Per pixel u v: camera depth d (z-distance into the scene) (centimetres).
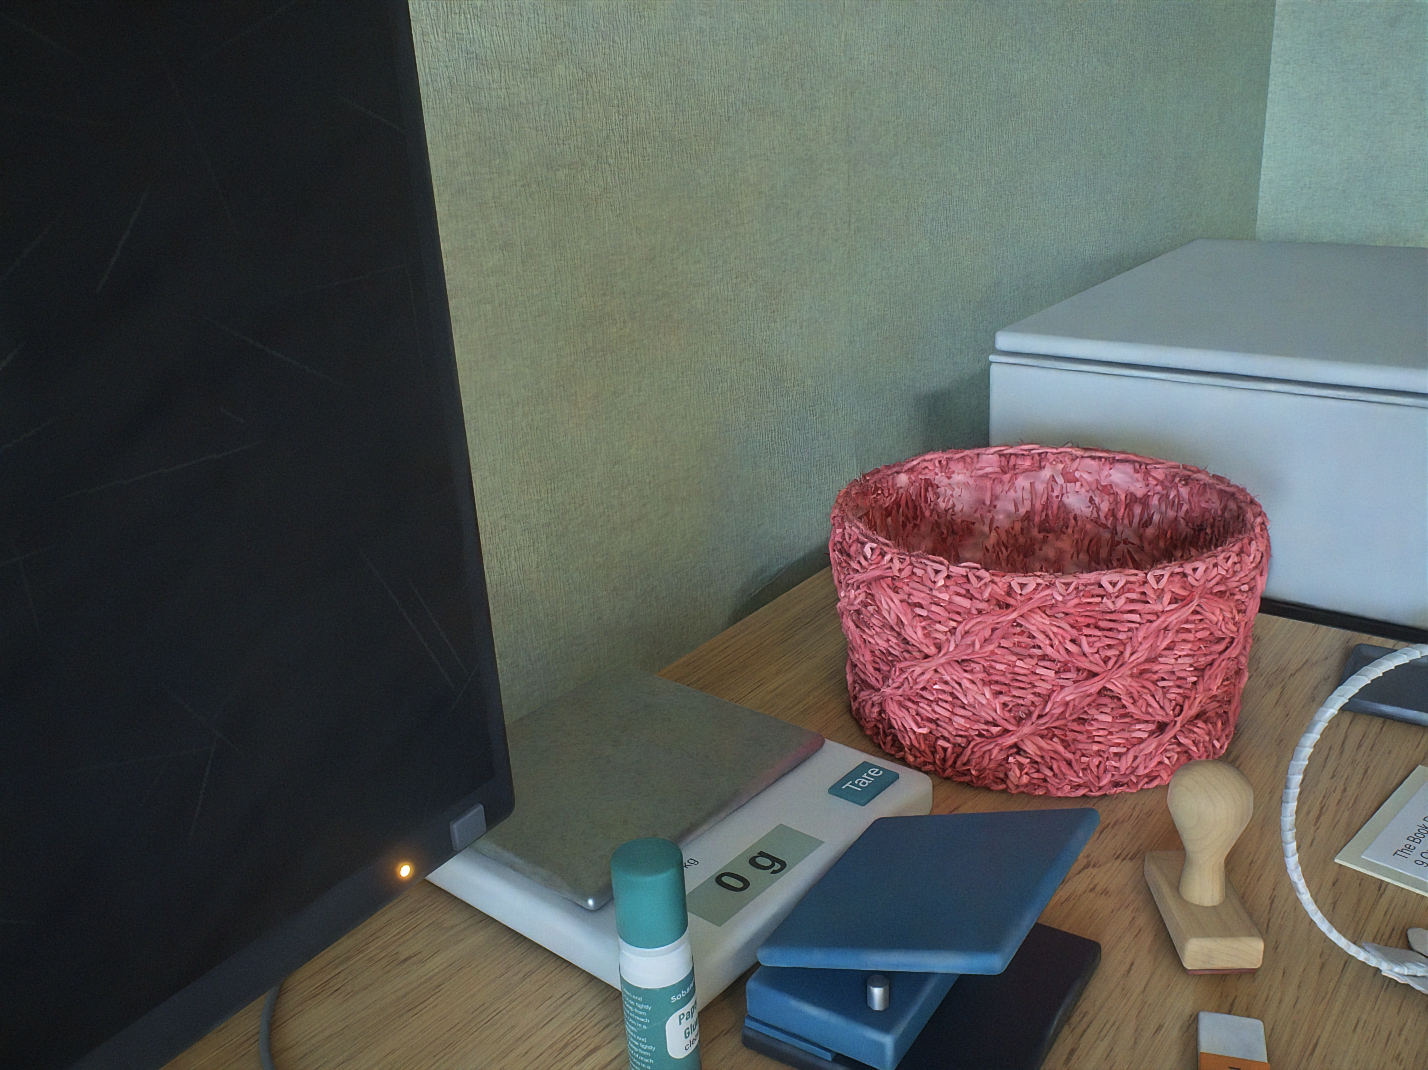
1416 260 106.7
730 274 85.8
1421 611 80.7
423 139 37.5
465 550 41.5
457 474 40.7
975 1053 46.3
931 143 103.4
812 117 90.0
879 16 94.4
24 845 30.8
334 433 36.4
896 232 101.6
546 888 54.2
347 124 35.1
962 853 48.8
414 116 37.1
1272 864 56.9
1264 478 84.0
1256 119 167.6
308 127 34.1
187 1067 49.5
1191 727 62.2
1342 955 51.3
